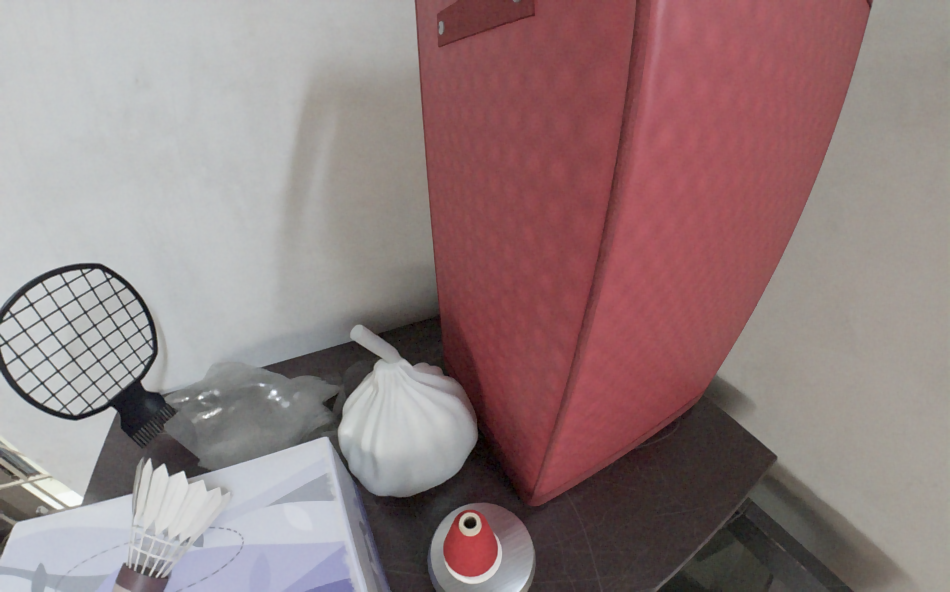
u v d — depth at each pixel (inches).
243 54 9.80
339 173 13.87
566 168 4.77
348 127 13.03
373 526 9.82
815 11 3.85
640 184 4.10
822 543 10.64
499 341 9.00
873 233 8.18
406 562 8.85
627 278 5.10
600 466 10.94
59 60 6.70
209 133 10.62
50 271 7.58
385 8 11.07
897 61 5.92
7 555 4.13
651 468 11.18
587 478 11.13
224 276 13.63
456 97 7.49
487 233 7.96
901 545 7.31
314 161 13.12
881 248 8.01
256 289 14.68
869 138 7.52
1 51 5.46
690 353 8.92
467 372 12.83
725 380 15.58
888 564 7.67
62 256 9.54
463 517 6.22
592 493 10.62
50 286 9.68
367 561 6.94
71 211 9.10
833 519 10.24
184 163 10.67
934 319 6.65
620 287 5.14
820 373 10.84
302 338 17.18
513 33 4.84
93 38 7.00
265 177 12.49
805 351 11.38
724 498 9.69
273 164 12.39
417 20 8.47
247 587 5.21
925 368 7.00
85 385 12.20
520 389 8.48
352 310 17.76
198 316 13.85
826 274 10.09
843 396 9.95
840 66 5.20
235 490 7.09
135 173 9.87
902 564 7.13
